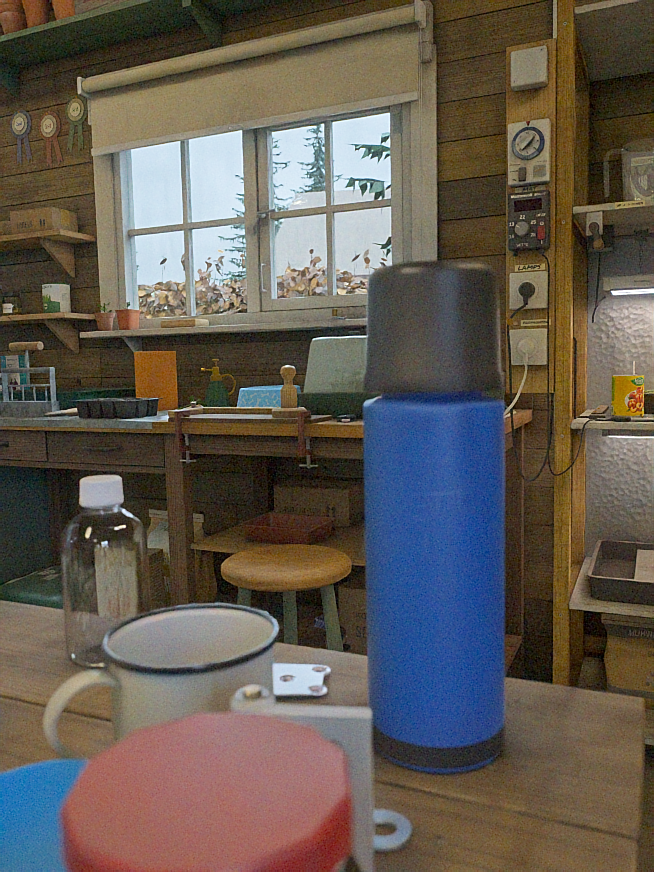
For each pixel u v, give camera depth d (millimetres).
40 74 2876
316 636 2211
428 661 376
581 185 2065
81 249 2876
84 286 2888
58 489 2945
